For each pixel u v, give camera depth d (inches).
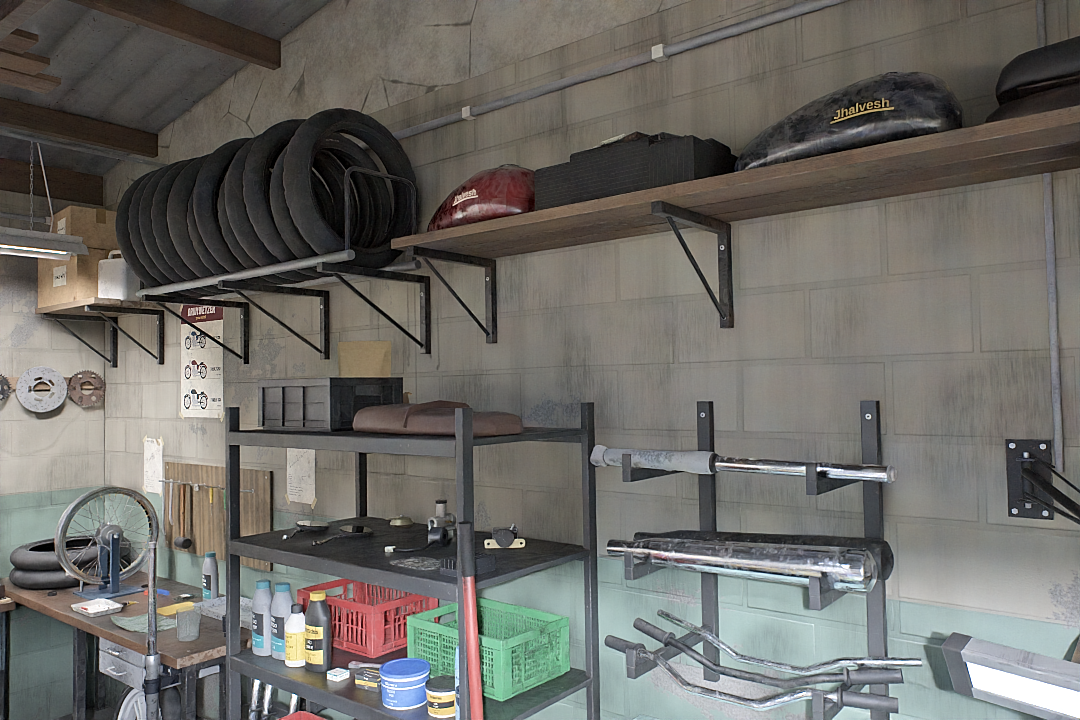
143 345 178.36
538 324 107.51
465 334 116.03
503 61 113.33
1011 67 62.30
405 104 125.08
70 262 167.49
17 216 175.99
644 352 97.05
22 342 177.07
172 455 169.24
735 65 90.26
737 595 88.98
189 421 165.17
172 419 169.65
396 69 127.68
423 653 95.00
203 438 161.46
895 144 64.08
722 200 78.49
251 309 151.35
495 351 112.25
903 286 78.65
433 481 119.68
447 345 118.29
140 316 179.50
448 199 99.40
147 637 128.56
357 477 120.87
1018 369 72.42
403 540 101.48
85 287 167.12
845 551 66.82
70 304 164.37
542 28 108.97
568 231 92.83
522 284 109.41
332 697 89.81
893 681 69.30
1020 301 72.40
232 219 113.34
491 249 104.02
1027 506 70.36
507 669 86.88
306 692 92.85
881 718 77.98
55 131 161.03
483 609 104.03
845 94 69.12
